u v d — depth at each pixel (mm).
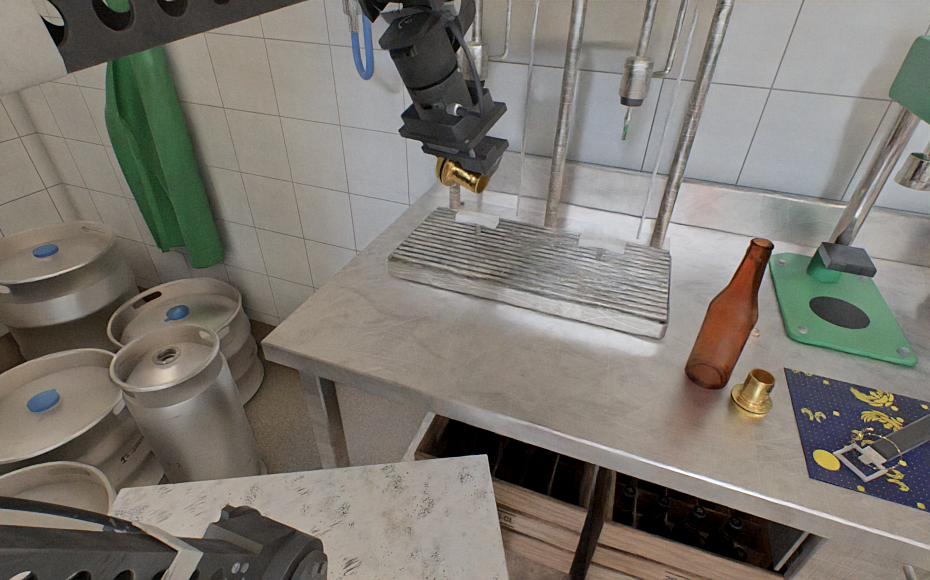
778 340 775
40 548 193
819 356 747
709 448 601
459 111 462
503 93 1112
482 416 648
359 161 1353
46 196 1860
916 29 814
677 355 739
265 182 1520
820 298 854
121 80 1415
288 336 750
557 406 650
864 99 888
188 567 275
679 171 867
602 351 742
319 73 1249
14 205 1769
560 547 1114
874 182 798
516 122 1138
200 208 1579
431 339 754
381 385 689
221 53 1321
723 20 729
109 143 1677
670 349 750
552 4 982
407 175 1322
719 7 724
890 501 548
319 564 385
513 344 749
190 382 1137
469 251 908
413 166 1300
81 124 1675
